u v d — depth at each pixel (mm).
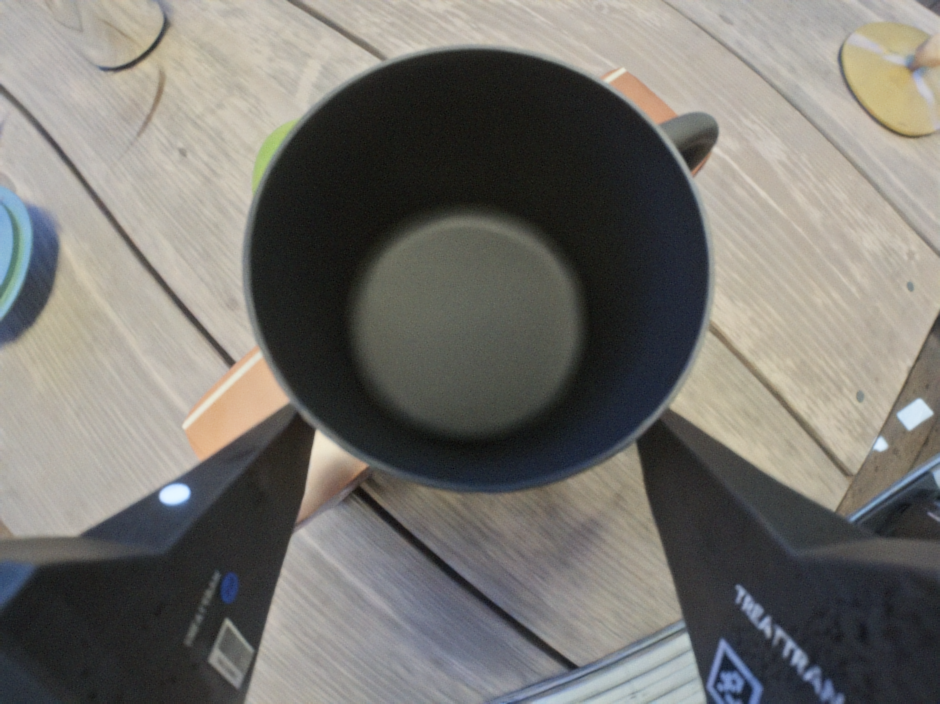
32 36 304
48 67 300
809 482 274
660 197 104
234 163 291
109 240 282
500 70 102
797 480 274
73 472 259
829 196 305
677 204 99
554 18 316
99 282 277
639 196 112
